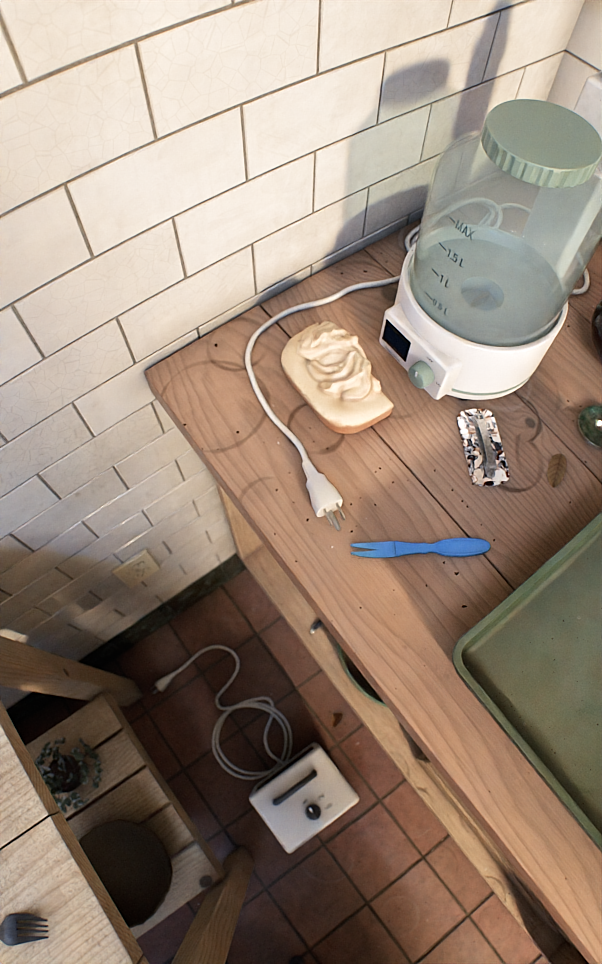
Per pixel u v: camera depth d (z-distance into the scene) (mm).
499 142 372
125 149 388
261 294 629
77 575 876
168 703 1298
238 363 602
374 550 517
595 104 406
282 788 1028
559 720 454
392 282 644
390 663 478
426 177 639
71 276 448
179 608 1338
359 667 503
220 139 432
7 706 1131
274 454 558
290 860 1158
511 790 434
